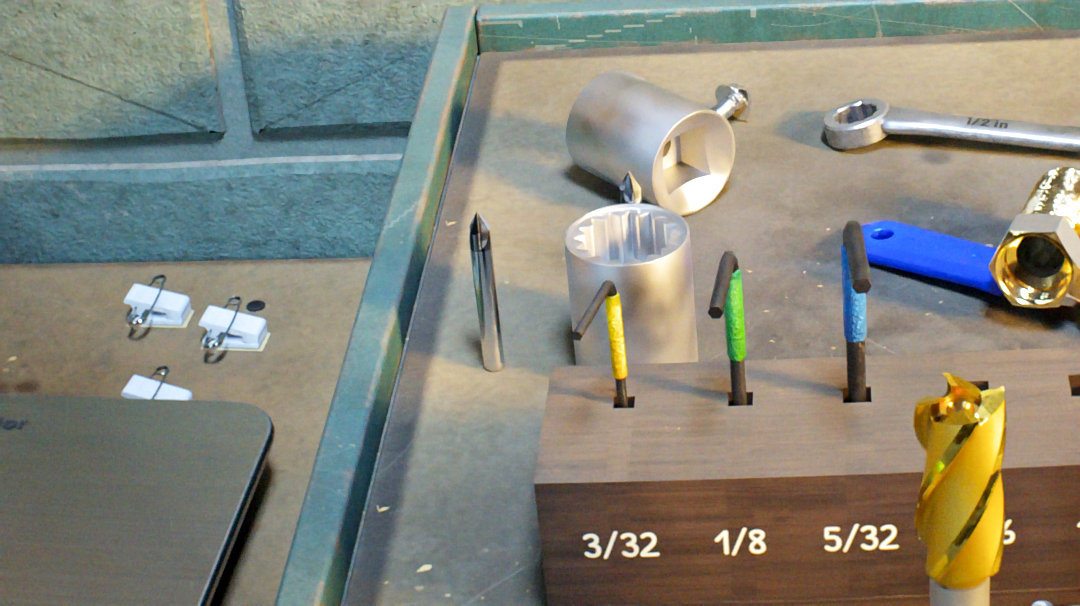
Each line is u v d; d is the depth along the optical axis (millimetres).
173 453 802
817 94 820
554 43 866
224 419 820
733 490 552
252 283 959
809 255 724
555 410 581
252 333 909
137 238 985
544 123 813
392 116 958
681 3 863
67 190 977
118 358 911
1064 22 855
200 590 732
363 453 624
